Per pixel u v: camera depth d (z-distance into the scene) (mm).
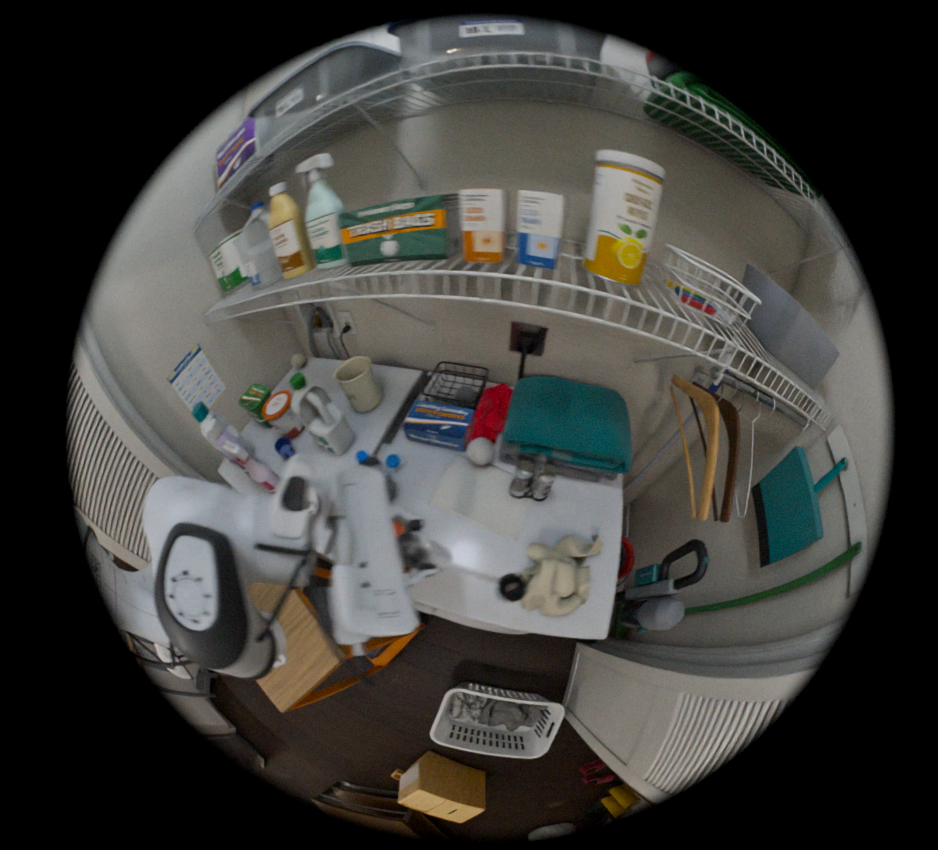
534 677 920
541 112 236
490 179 428
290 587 132
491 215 268
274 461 662
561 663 960
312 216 303
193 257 336
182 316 406
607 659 665
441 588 475
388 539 246
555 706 676
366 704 751
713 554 565
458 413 687
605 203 222
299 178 409
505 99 218
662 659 480
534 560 510
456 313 797
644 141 212
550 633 406
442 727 639
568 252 541
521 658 1003
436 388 836
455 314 801
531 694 824
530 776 390
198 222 261
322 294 836
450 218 305
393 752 516
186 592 53
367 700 772
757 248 252
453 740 547
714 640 347
